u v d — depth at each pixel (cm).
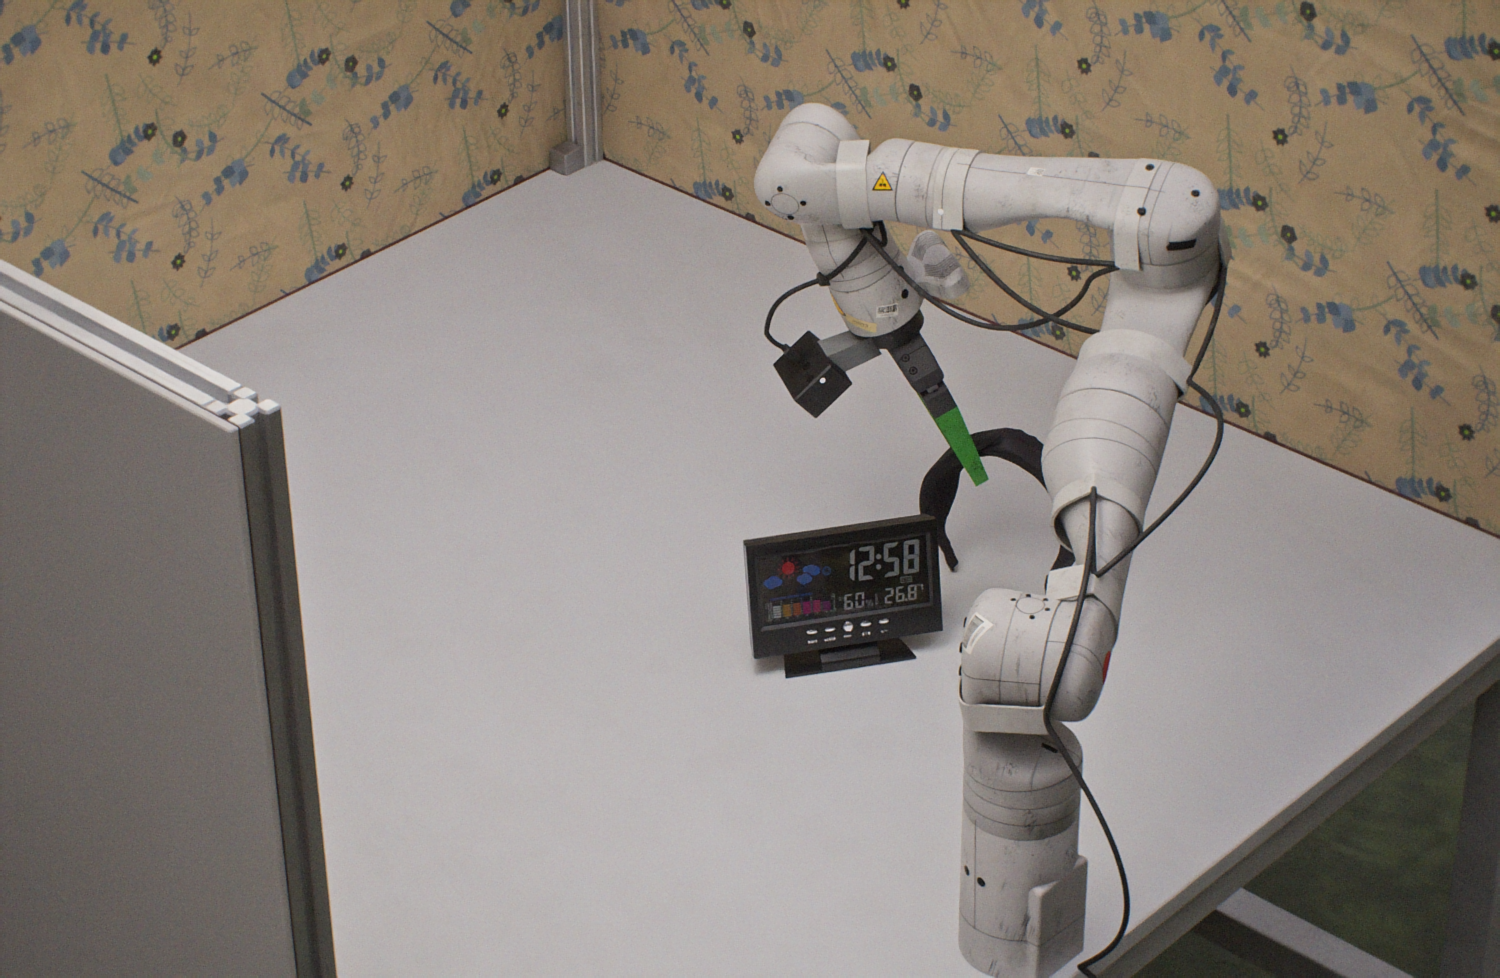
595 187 383.3
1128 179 275.9
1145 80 327.9
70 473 189.1
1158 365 269.6
